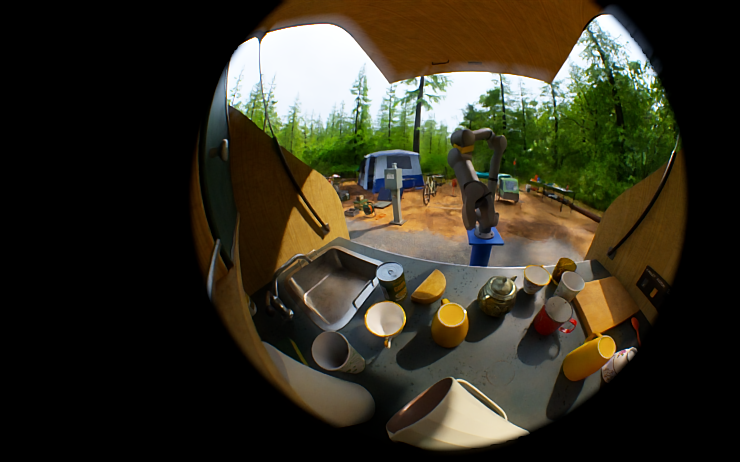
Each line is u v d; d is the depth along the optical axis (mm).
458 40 468
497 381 87
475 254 635
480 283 384
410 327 236
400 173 2616
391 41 458
